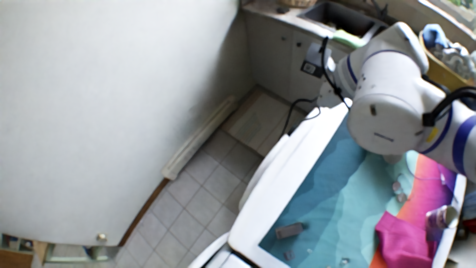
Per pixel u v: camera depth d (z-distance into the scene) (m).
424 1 0.846
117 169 0.852
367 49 0.285
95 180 0.703
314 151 0.585
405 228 0.480
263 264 0.433
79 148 0.549
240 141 1.625
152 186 1.246
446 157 0.199
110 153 0.763
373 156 0.589
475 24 0.737
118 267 0.986
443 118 0.184
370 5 1.100
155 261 1.099
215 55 1.168
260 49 1.358
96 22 0.379
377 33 1.134
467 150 0.149
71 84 0.403
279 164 0.559
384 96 0.183
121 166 0.877
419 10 0.908
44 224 0.338
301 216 0.495
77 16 0.284
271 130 1.685
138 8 0.518
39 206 0.315
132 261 1.049
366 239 0.475
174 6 0.674
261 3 1.077
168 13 0.673
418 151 0.226
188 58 0.979
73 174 0.541
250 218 0.485
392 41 0.241
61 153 0.445
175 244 1.195
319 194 0.526
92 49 0.429
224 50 1.214
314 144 0.595
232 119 1.700
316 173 0.553
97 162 0.688
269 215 0.494
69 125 0.459
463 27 0.791
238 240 0.456
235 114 1.726
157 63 0.802
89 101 0.527
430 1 0.859
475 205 0.482
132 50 0.623
